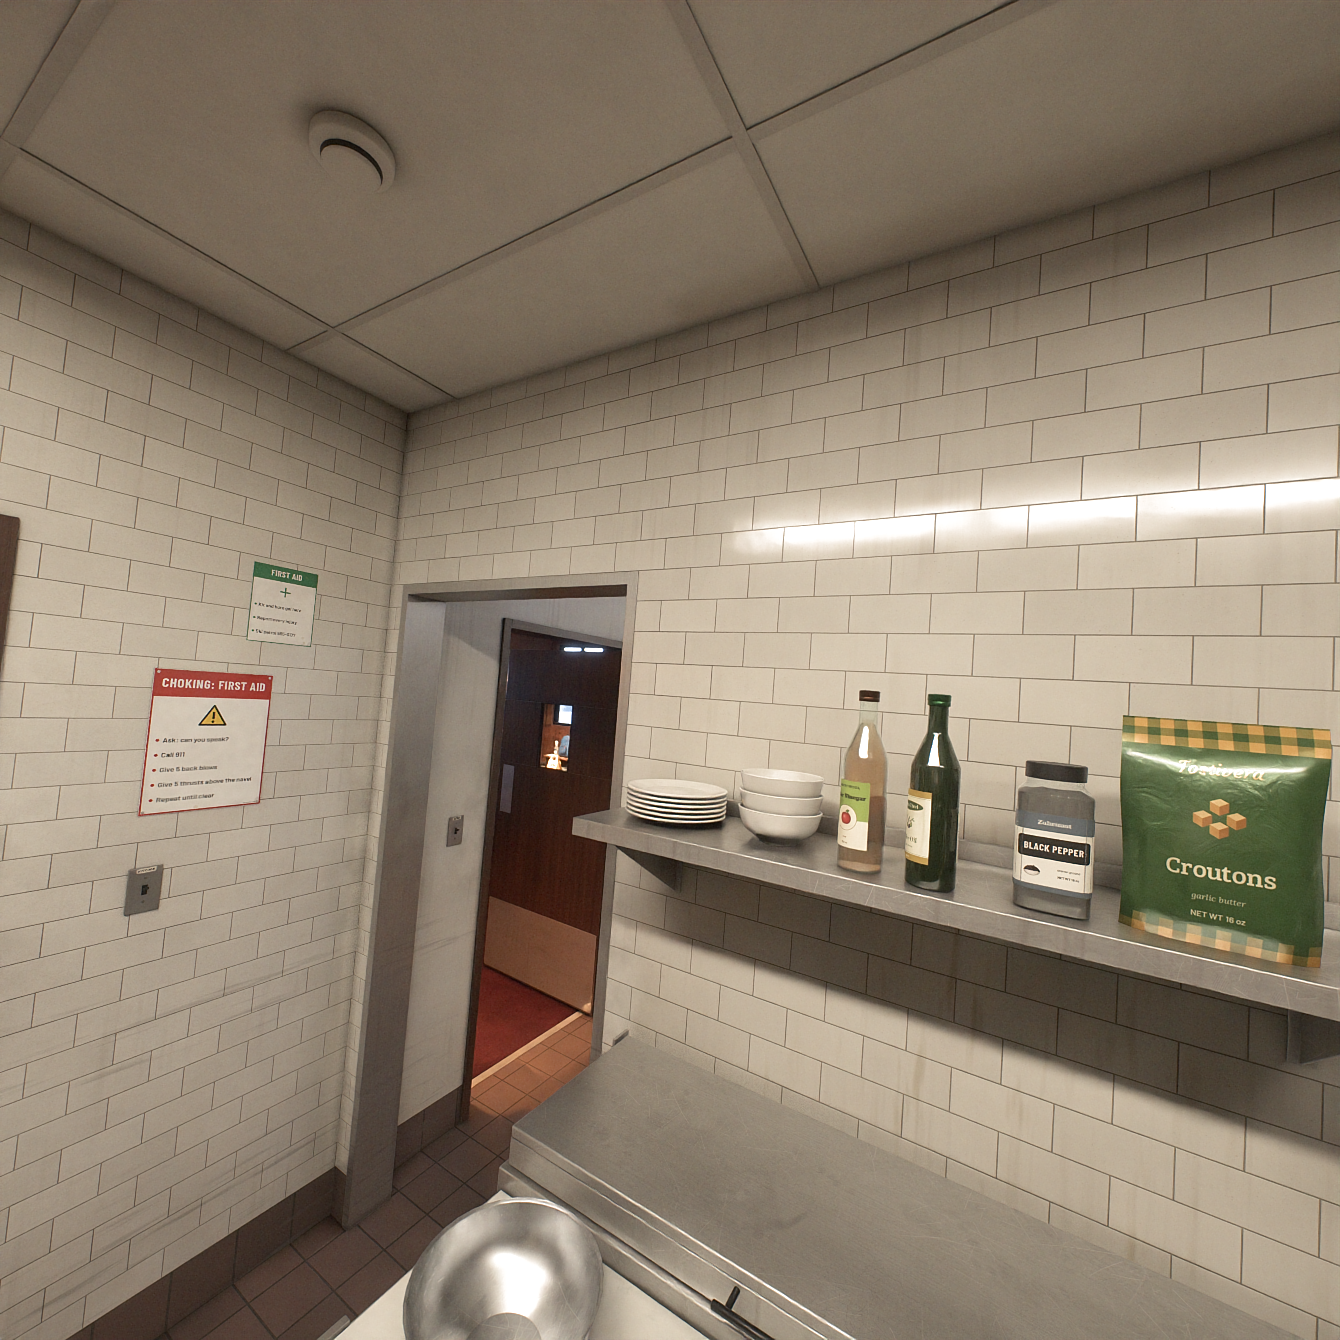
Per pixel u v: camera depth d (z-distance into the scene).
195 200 1.192
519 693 3.772
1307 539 0.874
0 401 1.263
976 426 1.120
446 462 1.950
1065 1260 0.880
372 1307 0.835
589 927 3.312
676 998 1.357
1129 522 0.986
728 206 1.109
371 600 1.994
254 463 1.678
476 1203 2.045
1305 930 0.671
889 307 1.224
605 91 0.914
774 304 1.364
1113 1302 0.821
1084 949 0.736
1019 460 1.078
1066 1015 0.979
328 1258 1.814
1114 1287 0.843
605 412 1.606
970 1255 0.876
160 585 1.508
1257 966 0.665
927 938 1.096
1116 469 1.001
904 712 1.148
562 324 1.507
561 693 3.571
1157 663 0.953
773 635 1.302
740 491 1.372
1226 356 0.938
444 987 2.318
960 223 1.108
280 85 0.943
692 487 1.442
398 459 2.058
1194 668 0.929
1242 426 0.922
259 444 1.687
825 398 1.281
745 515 1.360
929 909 0.830
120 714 1.452
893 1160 1.052
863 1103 1.132
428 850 2.229
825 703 1.230
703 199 1.098
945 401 1.153
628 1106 1.138
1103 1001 0.956
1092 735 0.990
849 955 1.166
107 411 1.408
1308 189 0.903
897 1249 0.877
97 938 1.432
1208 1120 0.881
